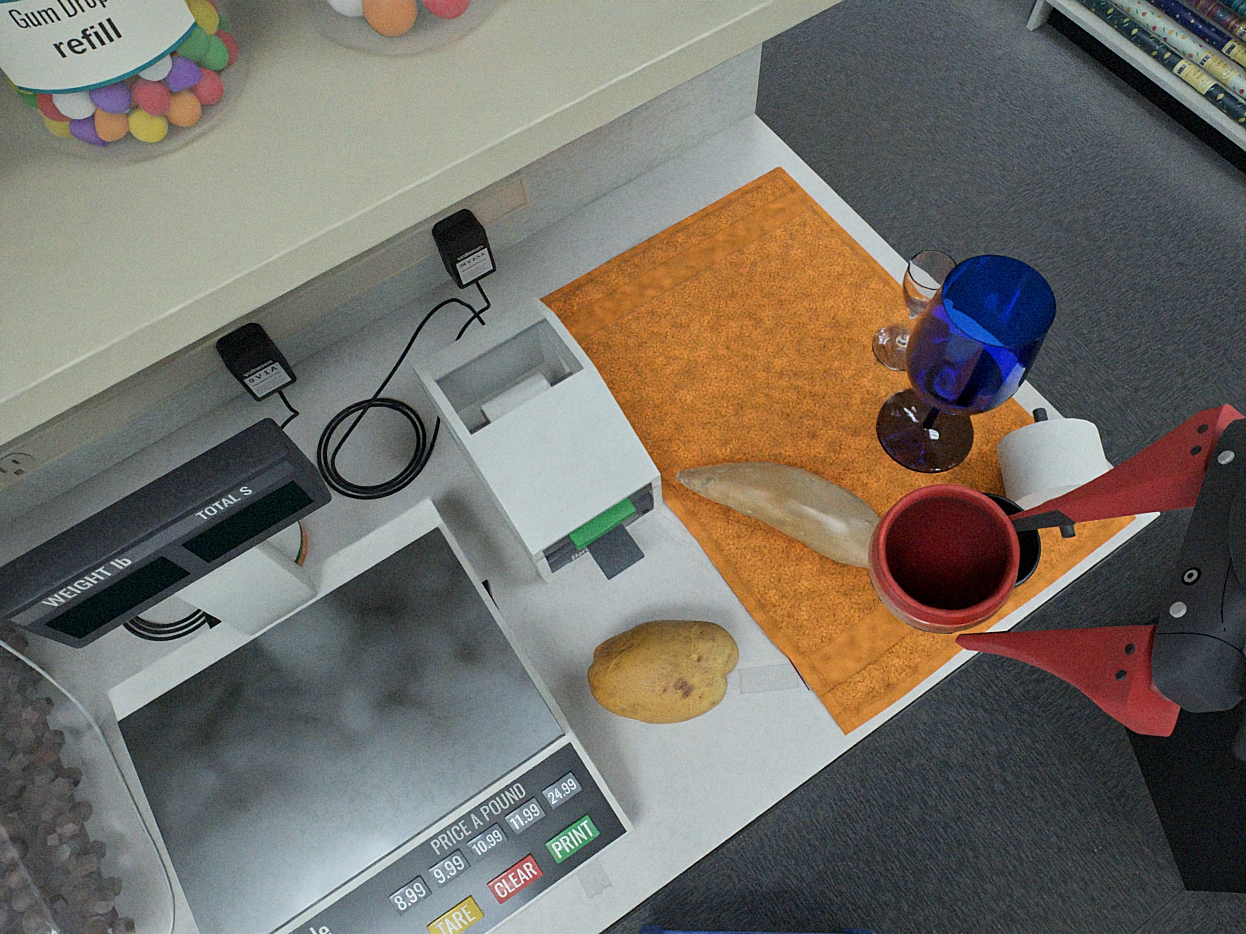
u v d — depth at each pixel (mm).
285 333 770
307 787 602
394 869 594
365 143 379
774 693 702
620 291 869
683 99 880
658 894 645
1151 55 1989
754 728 692
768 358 828
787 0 410
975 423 790
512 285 884
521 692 622
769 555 747
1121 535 744
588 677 671
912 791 1463
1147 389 1759
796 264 873
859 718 687
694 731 693
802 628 718
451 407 680
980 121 2080
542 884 615
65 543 486
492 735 611
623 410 812
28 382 335
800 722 692
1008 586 407
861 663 705
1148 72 1988
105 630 534
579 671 717
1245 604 284
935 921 1380
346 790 600
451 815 604
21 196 376
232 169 376
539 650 726
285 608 659
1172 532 1631
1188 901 1374
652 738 692
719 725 694
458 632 643
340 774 604
